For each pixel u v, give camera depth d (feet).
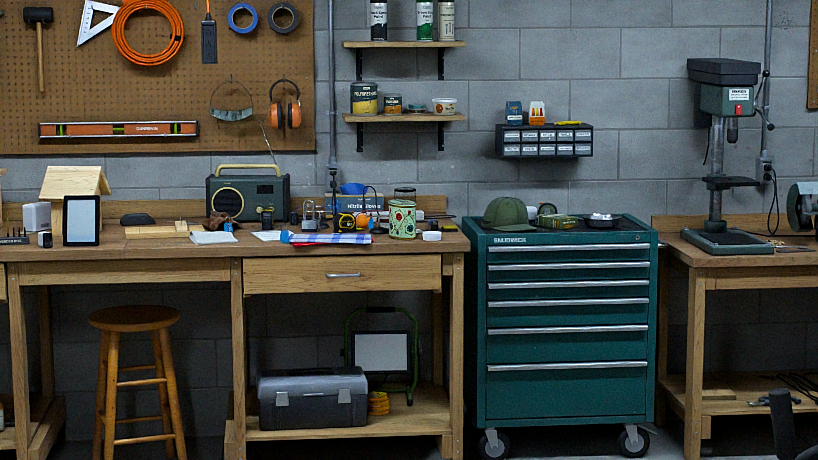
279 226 17.252
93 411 18.362
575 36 18.193
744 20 18.378
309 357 18.528
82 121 17.662
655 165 18.575
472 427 18.565
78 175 16.571
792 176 18.792
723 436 18.486
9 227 17.258
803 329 19.146
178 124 17.786
